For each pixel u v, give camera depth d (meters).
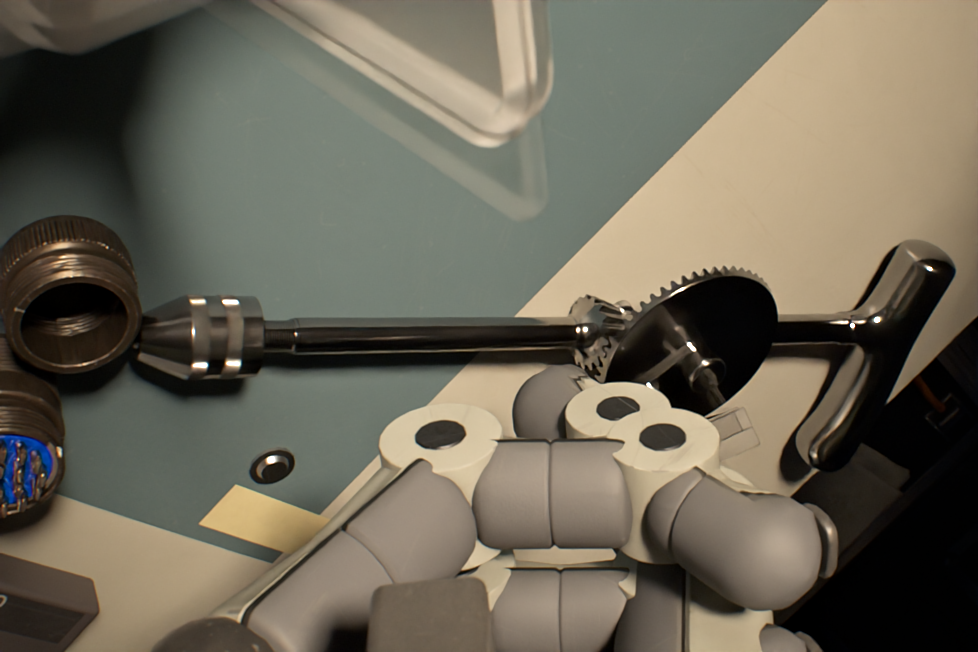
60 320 0.261
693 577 0.207
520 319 0.329
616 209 0.338
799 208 0.382
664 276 0.368
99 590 0.324
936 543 2.950
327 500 0.350
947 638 3.465
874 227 0.411
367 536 0.179
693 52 0.316
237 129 0.259
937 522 2.868
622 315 0.352
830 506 1.026
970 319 0.488
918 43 0.363
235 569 0.348
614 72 0.307
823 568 0.191
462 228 0.312
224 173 0.264
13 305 0.232
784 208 0.378
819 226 0.394
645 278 0.364
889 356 0.423
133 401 0.290
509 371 0.358
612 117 0.316
